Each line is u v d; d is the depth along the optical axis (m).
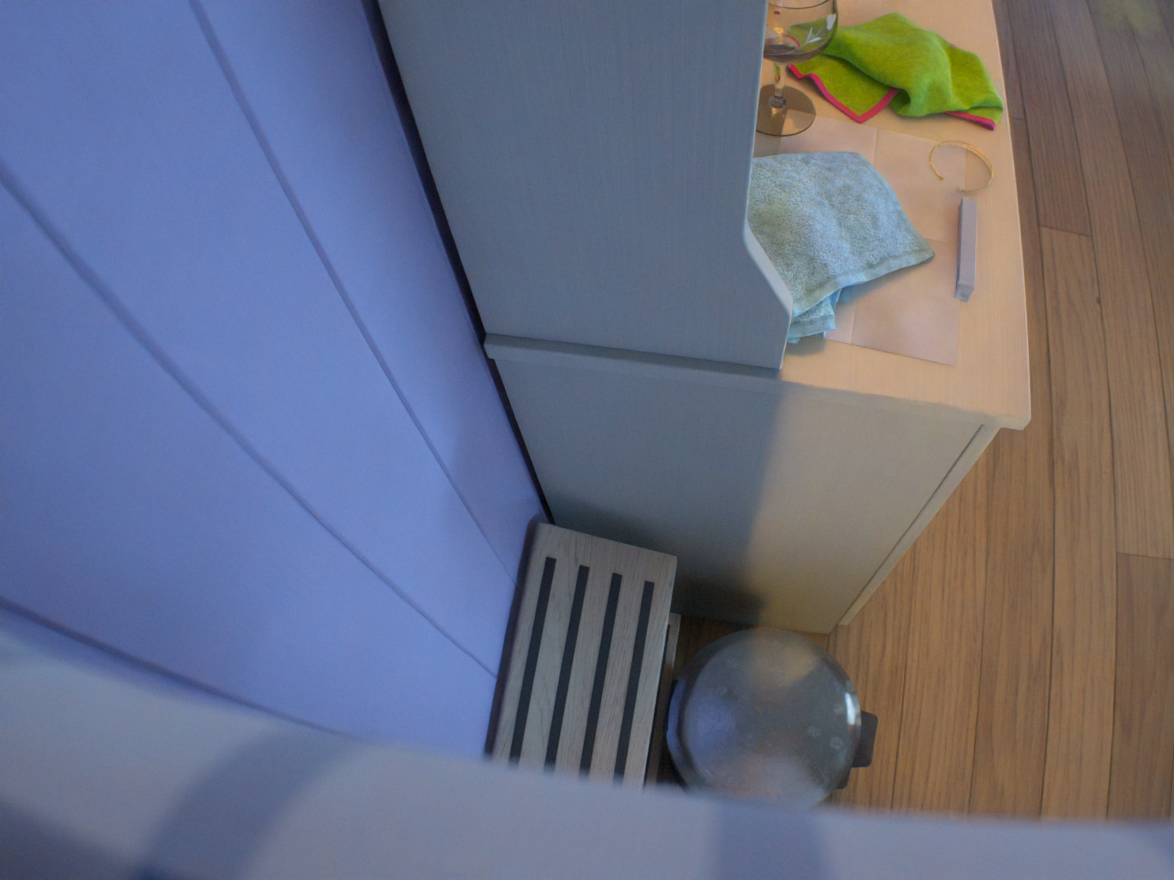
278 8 0.327
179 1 0.257
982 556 1.568
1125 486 1.620
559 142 0.495
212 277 0.331
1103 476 1.627
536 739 0.959
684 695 1.112
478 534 0.827
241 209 0.343
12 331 0.215
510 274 0.634
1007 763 1.427
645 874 0.059
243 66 0.313
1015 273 0.750
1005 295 0.740
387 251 0.515
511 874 0.057
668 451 0.889
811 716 1.088
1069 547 1.573
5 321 0.211
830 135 0.805
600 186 0.529
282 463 0.423
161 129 0.272
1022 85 2.032
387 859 0.056
